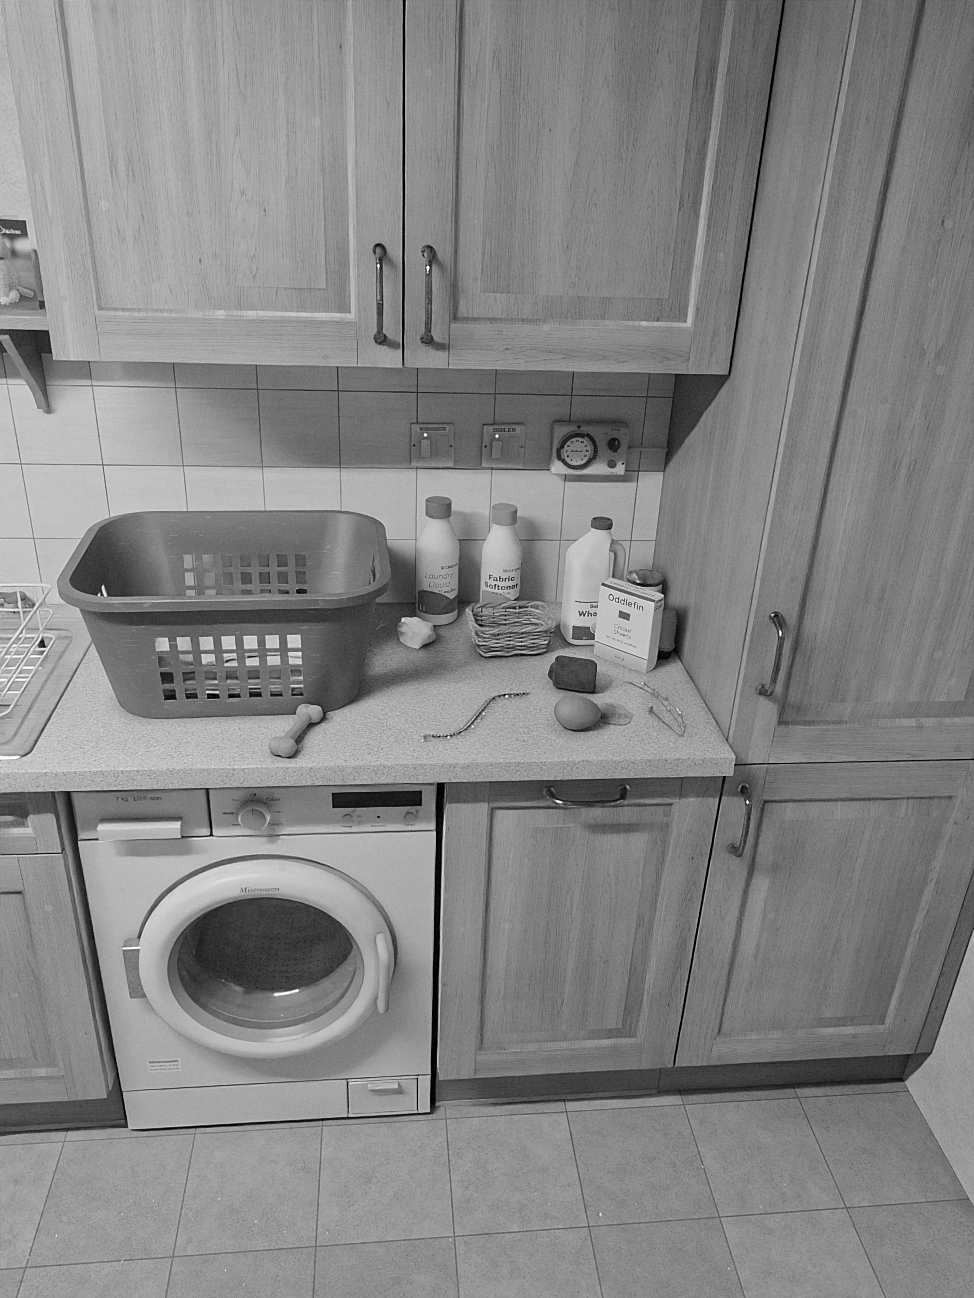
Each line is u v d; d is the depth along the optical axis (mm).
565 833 1742
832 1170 2016
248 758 1595
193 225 1490
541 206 1526
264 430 1954
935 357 1428
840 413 1458
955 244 1360
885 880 1868
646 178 1524
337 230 1516
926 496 1524
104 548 1803
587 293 1591
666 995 1943
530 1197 1937
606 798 1716
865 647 1634
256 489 2005
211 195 1474
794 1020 2015
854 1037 2052
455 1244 1849
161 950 1751
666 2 1423
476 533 2095
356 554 1918
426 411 1970
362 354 1596
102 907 1755
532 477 2052
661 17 1430
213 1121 2024
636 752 1660
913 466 1499
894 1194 1976
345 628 1636
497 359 1622
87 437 1926
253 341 1571
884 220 1342
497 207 1521
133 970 1787
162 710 1676
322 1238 1849
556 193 1520
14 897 1692
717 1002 1965
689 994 1948
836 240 1340
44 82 1389
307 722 1666
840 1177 2003
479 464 2029
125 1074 1939
